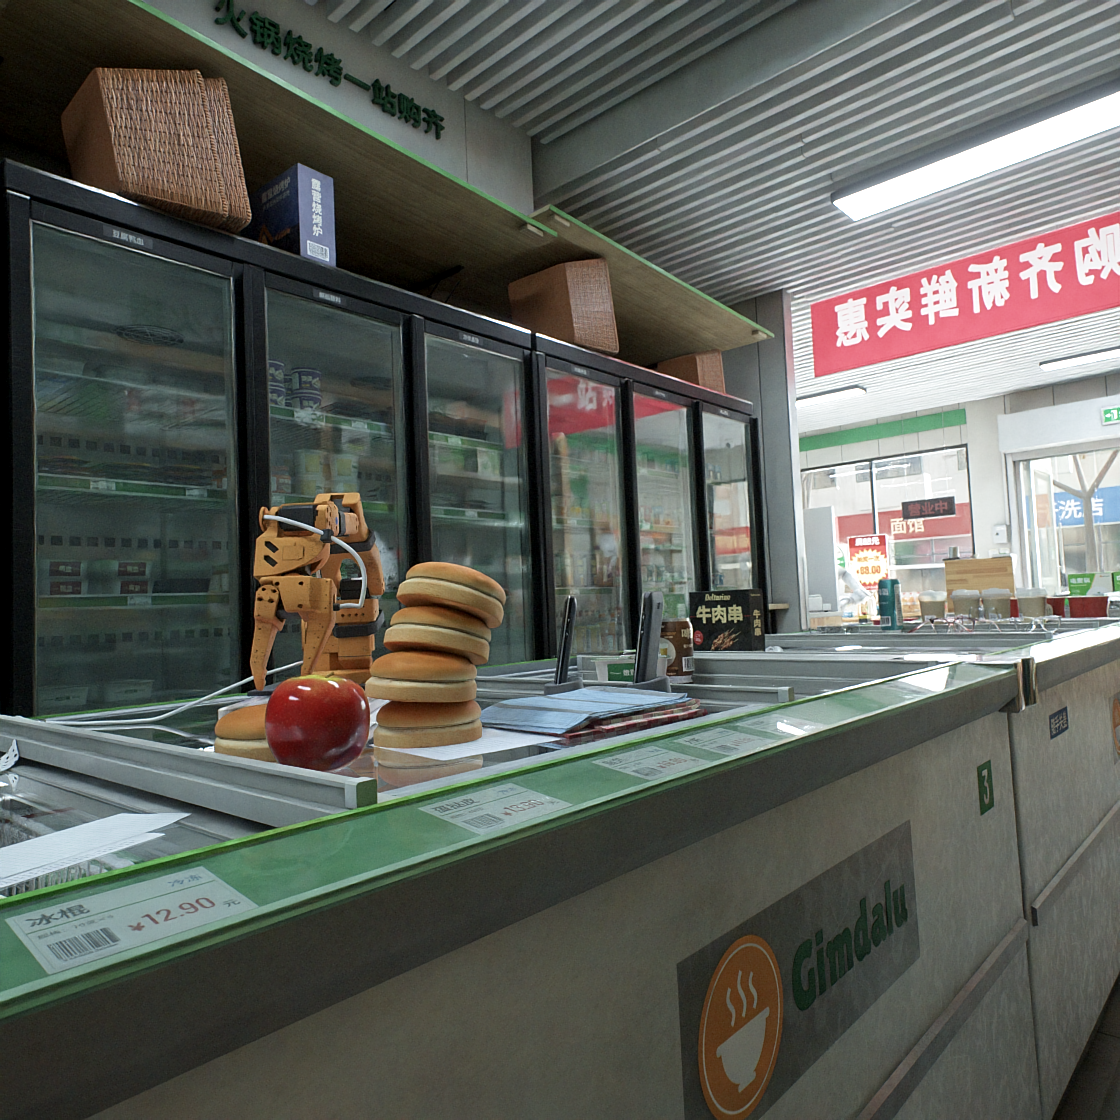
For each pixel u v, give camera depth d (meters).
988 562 5.776
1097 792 1.819
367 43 3.081
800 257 4.619
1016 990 1.258
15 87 2.417
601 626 3.928
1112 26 2.904
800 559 5.036
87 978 0.304
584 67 3.285
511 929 0.496
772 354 5.149
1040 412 7.611
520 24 3.020
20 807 1.016
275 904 0.365
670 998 0.610
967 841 1.143
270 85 2.395
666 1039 0.603
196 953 0.330
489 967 0.481
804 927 0.773
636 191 3.775
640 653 0.947
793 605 5.026
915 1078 0.922
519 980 0.498
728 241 4.375
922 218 4.280
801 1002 0.757
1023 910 1.340
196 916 0.350
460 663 0.744
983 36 2.900
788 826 0.765
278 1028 0.382
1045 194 4.025
